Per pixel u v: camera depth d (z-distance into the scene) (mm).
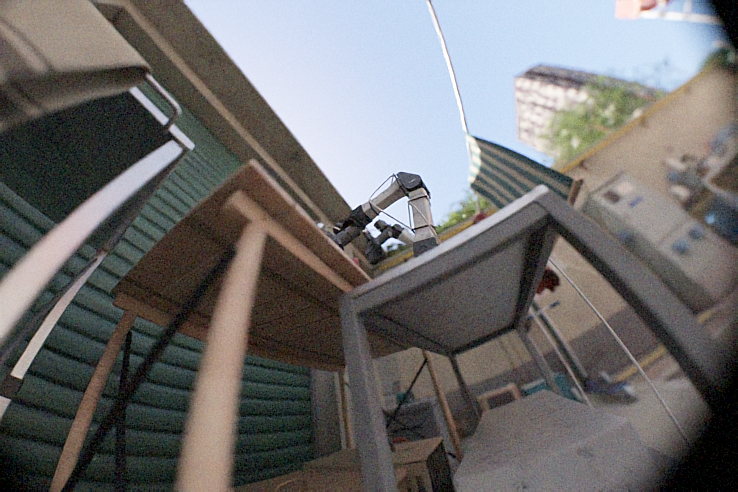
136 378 149
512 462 159
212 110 1424
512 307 571
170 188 961
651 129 1555
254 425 695
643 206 1185
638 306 112
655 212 1083
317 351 783
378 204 738
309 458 786
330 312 529
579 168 2074
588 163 2019
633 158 1615
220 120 1484
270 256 353
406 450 479
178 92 1288
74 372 333
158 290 392
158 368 543
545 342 1403
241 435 632
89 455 105
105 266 550
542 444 167
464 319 536
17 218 341
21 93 89
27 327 127
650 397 381
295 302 473
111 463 275
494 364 1554
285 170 2022
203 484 68
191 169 1154
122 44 164
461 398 1520
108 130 250
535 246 294
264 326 555
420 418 945
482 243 256
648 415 305
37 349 203
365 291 328
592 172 1928
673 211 962
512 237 236
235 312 160
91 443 111
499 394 1369
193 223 283
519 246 310
